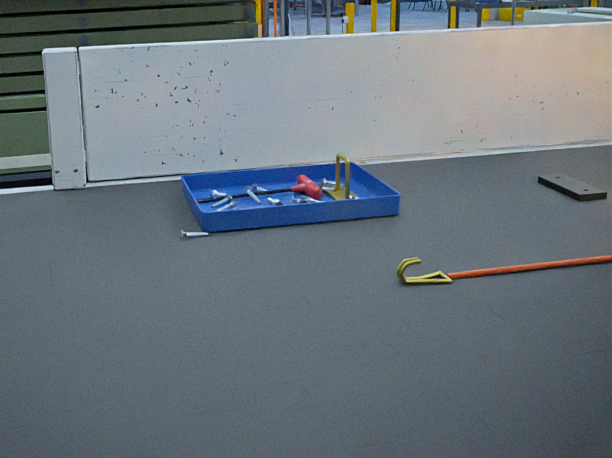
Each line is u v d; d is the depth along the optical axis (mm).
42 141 4952
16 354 866
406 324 910
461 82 1613
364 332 894
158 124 1508
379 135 1604
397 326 906
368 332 893
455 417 727
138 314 954
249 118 1541
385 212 1271
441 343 864
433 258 1101
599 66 1667
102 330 916
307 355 846
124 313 958
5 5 4817
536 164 1557
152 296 1003
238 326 916
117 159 1508
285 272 1067
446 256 1106
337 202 1249
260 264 1096
